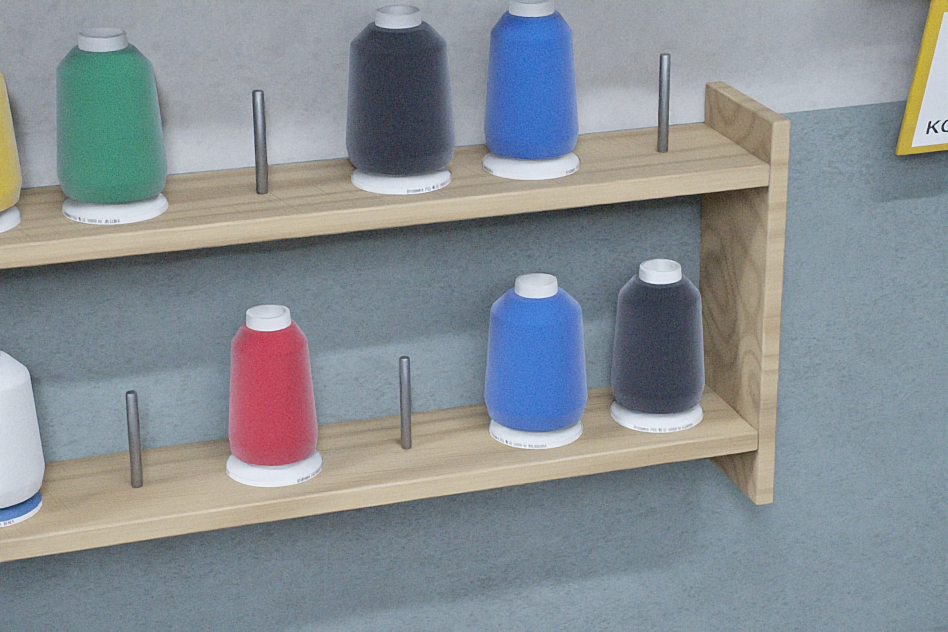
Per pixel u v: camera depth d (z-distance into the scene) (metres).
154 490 1.486
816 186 1.649
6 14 1.420
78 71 1.362
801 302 1.680
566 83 1.462
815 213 1.657
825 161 1.644
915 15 1.625
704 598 1.747
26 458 1.433
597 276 1.618
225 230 1.393
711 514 1.721
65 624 1.581
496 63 1.459
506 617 1.696
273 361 1.464
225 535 1.596
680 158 1.514
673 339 1.547
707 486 1.711
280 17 1.476
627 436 1.563
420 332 1.589
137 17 1.446
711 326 1.630
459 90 1.533
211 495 1.478
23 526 1.438
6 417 1.415
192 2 1.454
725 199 1.578
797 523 1.750
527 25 1.446
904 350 1.724
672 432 1.569
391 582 1.653
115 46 1.369
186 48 1.463
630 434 1.566
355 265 1.555
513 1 1.454
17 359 1.502
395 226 1.429
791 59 1.606
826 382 1.712
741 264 1.565
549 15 1.453
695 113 1.597
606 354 1.643
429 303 1.583
